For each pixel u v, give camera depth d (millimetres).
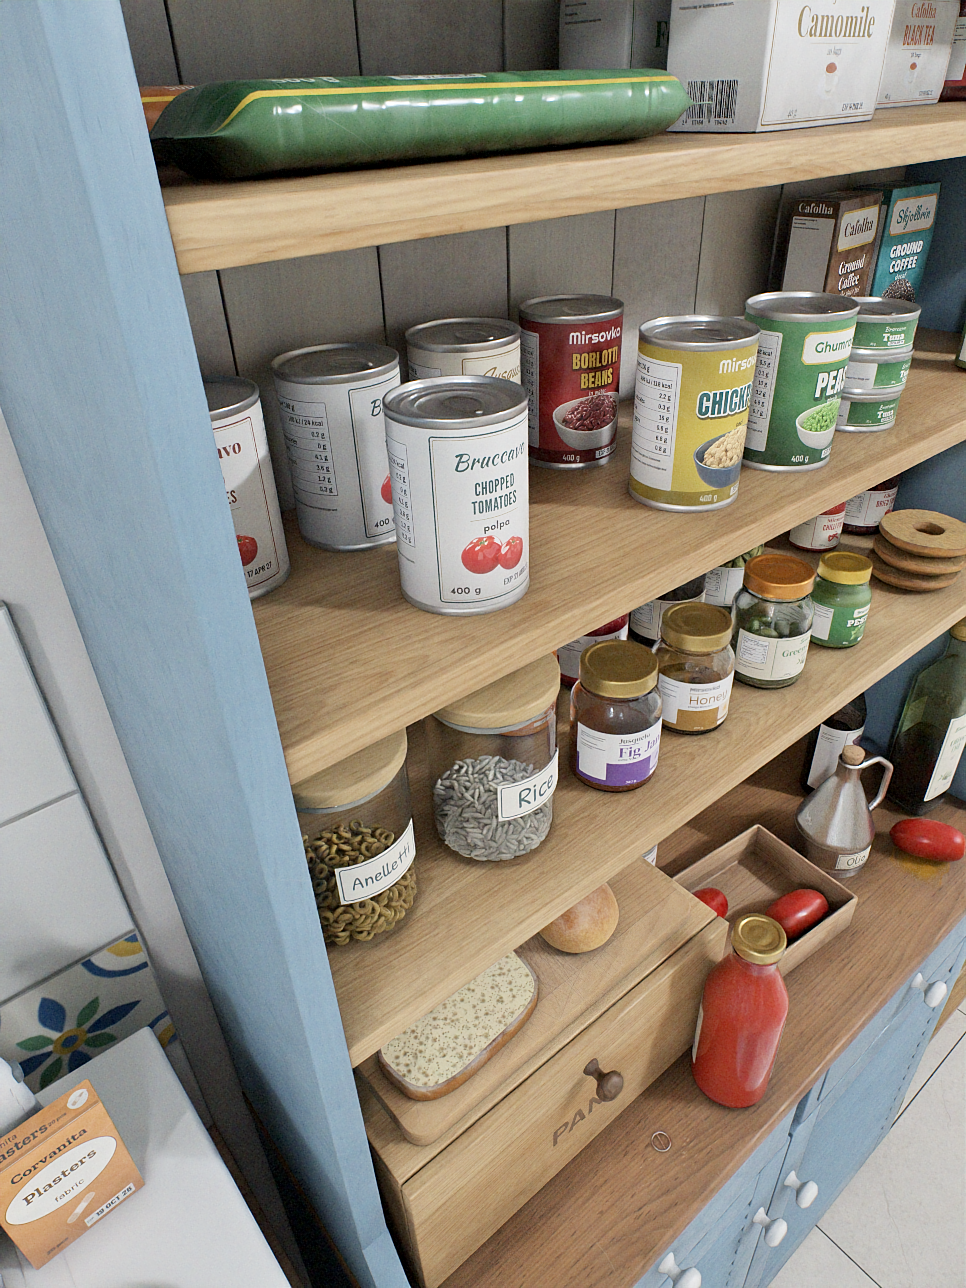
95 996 677
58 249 275
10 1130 492
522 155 380
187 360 272
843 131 452
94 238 244
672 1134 792
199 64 448
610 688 621
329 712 396
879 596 912
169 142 295
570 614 464
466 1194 651
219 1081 836
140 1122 579
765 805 1144
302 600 484
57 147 240
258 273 512
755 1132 791
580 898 608
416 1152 618
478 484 423
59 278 286
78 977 658
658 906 774
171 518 292
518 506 446
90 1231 524
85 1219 518
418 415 421
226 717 340
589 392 603
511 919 575
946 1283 1424
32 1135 474
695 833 1106
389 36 505
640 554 518
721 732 731
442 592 457
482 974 704
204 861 503
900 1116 1654
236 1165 810
